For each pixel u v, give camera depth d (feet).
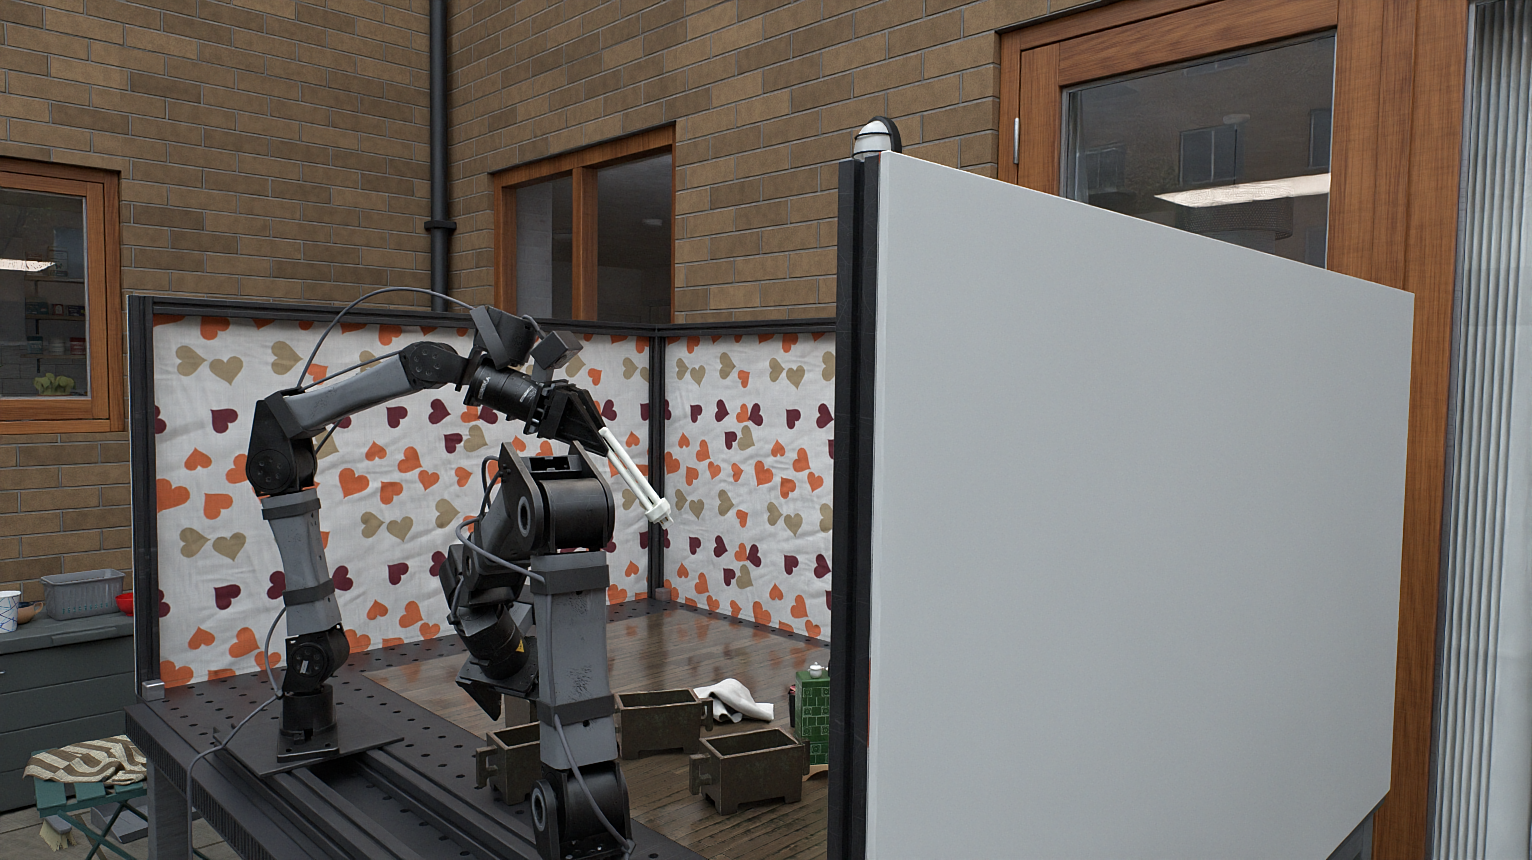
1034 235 2.067
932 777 1.901
